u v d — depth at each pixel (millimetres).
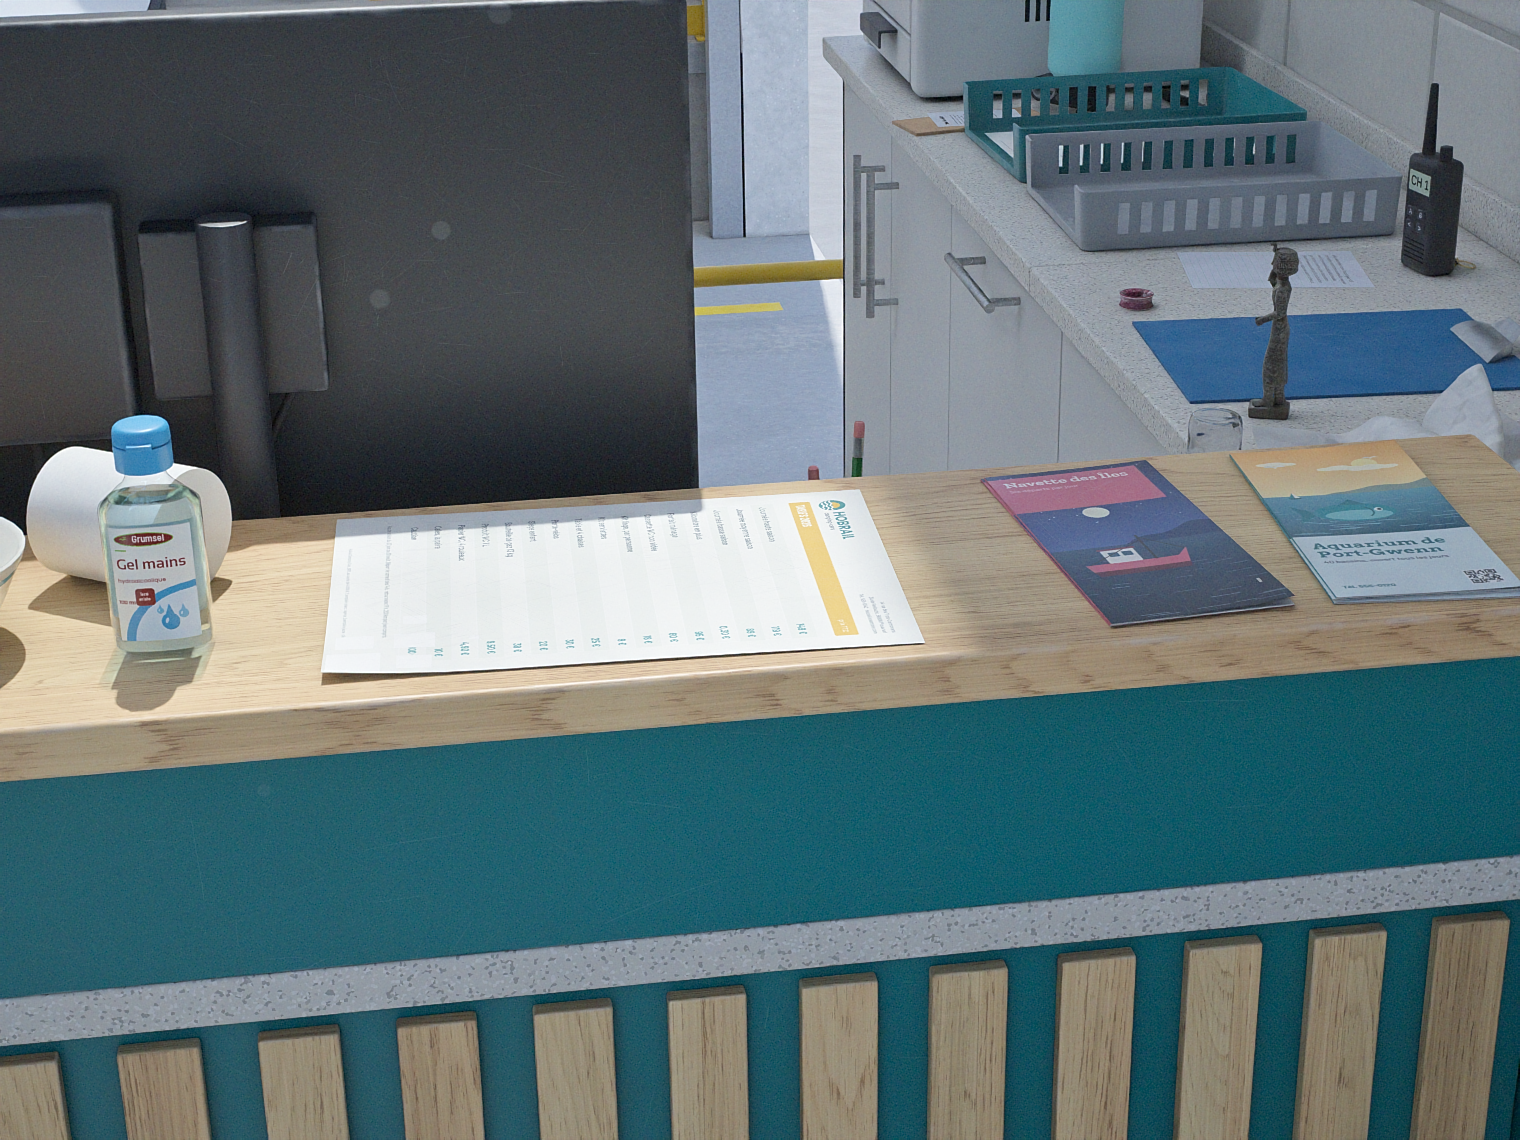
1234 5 3353
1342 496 1407
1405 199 2761
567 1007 1385
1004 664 1239
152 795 1292
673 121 1459
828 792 1353
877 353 3553
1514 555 1336
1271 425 2104
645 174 1469
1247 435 2083
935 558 1344
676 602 1293
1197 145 2821
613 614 1280
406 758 1306
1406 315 2367
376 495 1520
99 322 1415
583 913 1358
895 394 3445
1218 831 1400
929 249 3157
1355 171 2729
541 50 1431
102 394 1432
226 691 1207
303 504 1515
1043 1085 1464
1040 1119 1473
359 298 1471
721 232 8196
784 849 1362
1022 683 1244
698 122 8282
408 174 1447
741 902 1371
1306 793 1400
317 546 1372
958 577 1320
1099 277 2506
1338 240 2616
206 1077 1376
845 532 1377
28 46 1387
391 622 1275
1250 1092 1475
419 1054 1377
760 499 1425
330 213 1449
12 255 1393
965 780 1363
